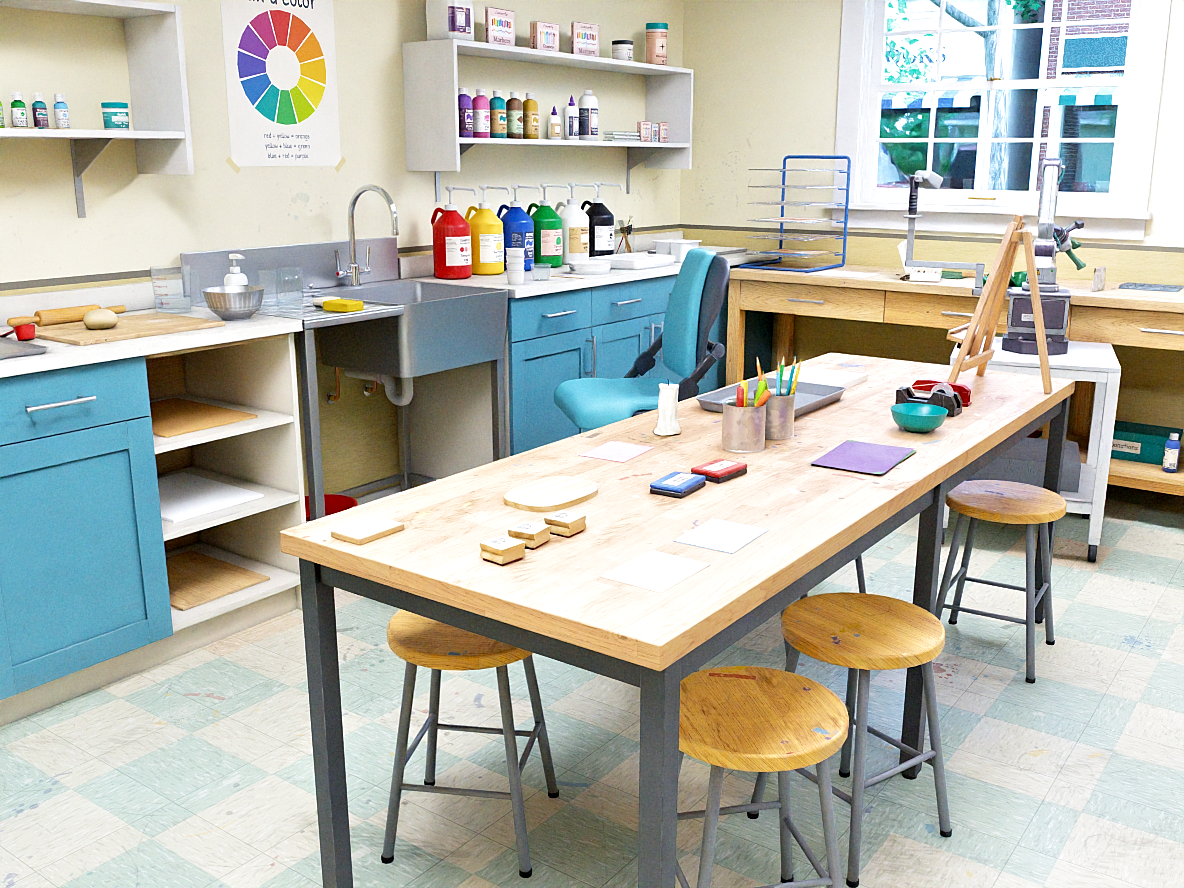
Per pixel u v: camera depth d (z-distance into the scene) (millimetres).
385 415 4274
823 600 2287
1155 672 2984
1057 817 2322
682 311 3706
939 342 5109
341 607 3406
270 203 3694
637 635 1447
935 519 2303
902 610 2236
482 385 4053
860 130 5124
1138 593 3533
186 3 3333
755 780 2464
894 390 2990
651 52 5123
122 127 3059
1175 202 4422
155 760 2531
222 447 3450
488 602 1586
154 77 3146
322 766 1944
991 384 3076
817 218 5145
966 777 2475
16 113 2906
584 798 2392
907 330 5187
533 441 4129
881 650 2053
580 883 2109
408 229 4225
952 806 2364
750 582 1629
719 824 2300
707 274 3667
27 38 2967
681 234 5761
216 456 3479
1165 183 4429
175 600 3125
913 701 2417
